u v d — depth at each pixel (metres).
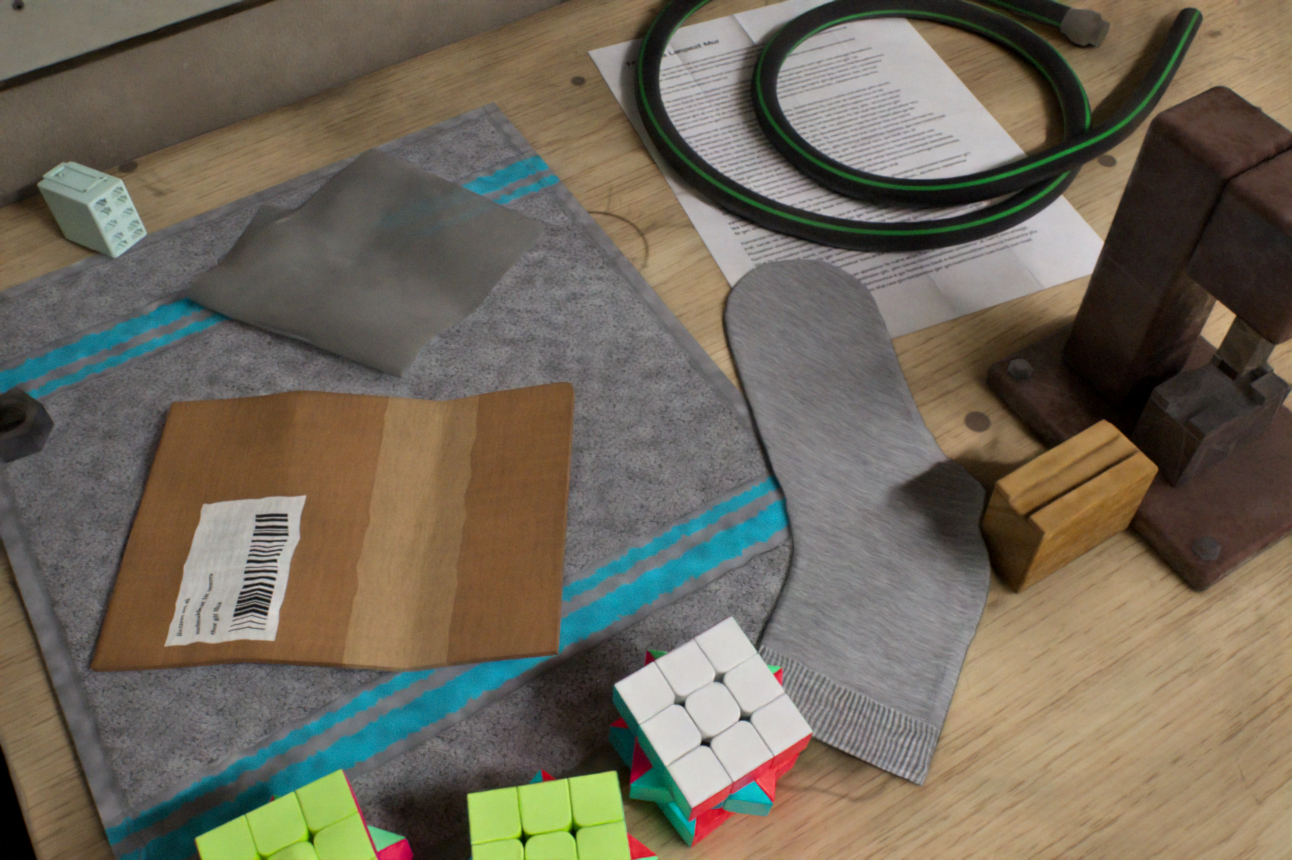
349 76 0.811
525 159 0.757
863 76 0.807
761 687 0.486
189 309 0.684
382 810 0.513
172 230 0.722
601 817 0.456
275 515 0.586
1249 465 0.602
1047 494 0.550
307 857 0.445
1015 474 0.552
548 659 0.554
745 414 0.637
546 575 0.556
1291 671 0.552
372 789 0.519
